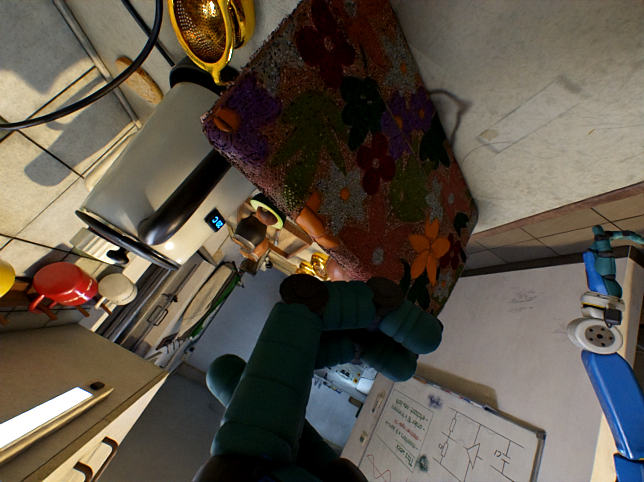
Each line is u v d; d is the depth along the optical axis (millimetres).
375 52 175
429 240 238
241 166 135
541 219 265
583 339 558
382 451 1921
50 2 350
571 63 159
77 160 514
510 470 1196
